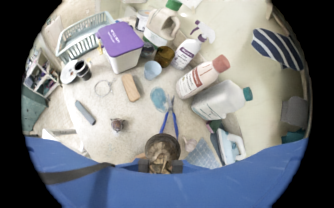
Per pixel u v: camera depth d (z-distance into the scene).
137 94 0.298
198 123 0.413
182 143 0.360
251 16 0.102
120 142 0.274
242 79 0.296
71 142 0.712
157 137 0.222
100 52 0.223
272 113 0.211
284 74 0.108
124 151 0.272
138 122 0.314
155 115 0.344
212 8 0.196
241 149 0.325
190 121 0.397
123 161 0.260
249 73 0.255
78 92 0.240
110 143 0.259
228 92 0.239
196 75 0.279
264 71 0.191
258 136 0.308
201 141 0.396
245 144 0.404
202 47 0.369
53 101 0.643
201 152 0.384
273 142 0.215
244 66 0.260
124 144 0.278
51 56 0.352
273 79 0.167
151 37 0.342
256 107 0.284
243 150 0.320
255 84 0.251
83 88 0.252
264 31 0.072
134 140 0.295
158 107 0.354
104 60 0.304
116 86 0.308
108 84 0.288
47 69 0.331
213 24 0.252
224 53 0.303
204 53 0.382
